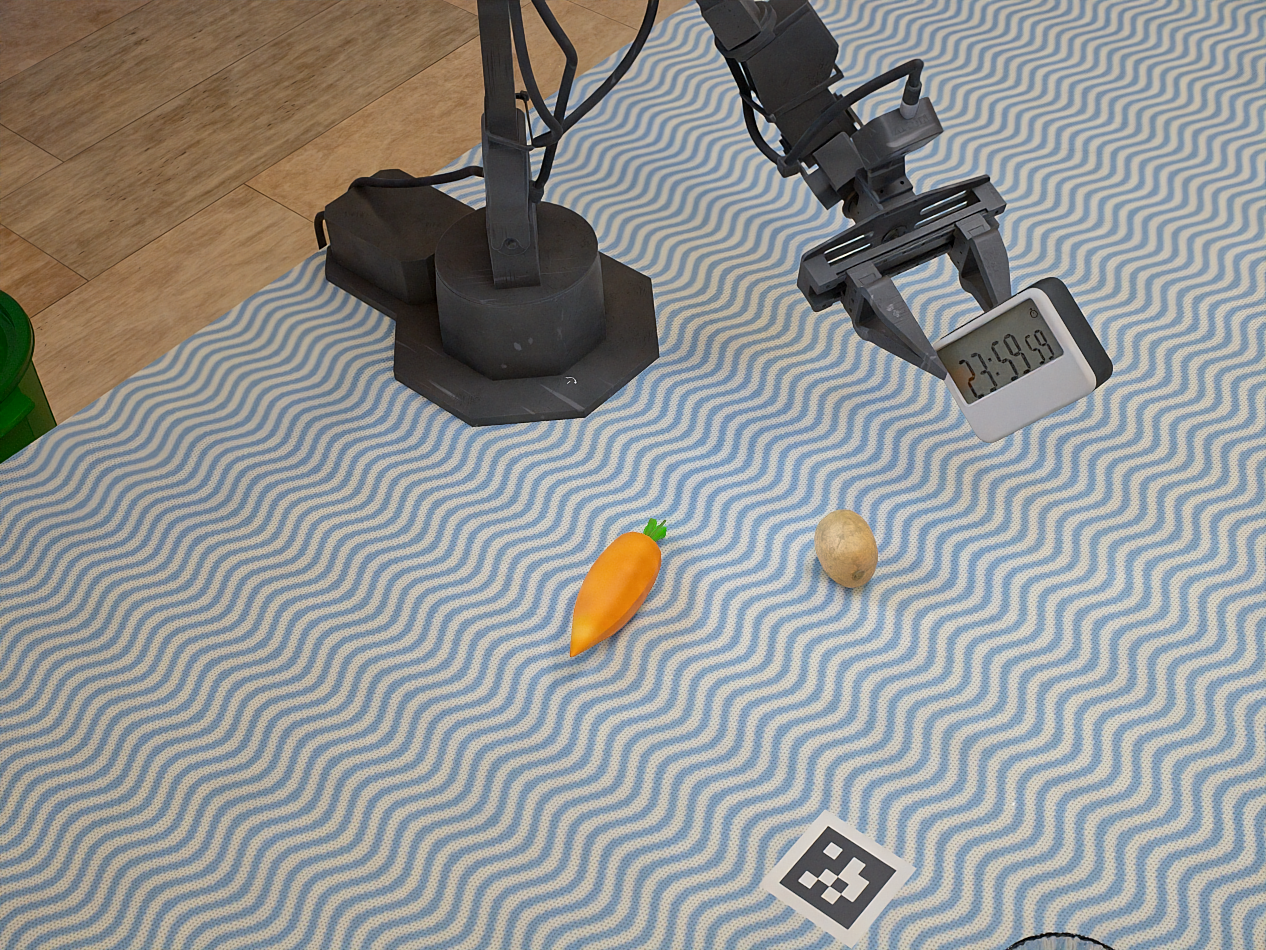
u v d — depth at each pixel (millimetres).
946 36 1616
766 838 1030
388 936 998
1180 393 1272
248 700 1121
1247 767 1047
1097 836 1019
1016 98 1541
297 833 1049
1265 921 976
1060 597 1145
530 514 1222
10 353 2074
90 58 3196
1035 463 1231
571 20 3200
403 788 1068
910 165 1481
